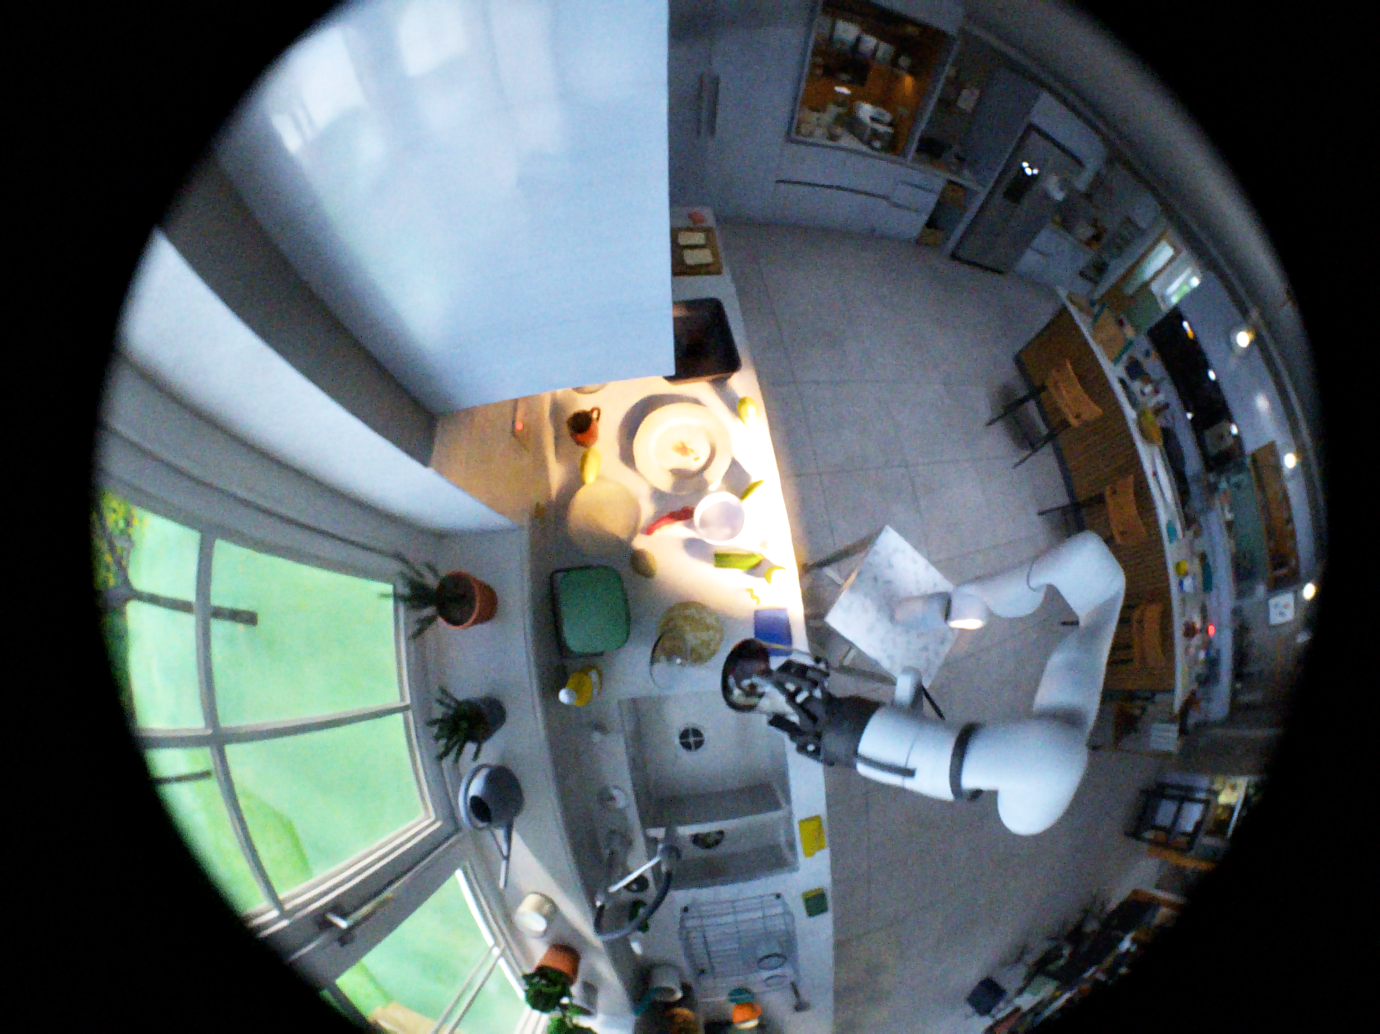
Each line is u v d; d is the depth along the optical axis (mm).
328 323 206
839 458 2053
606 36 92
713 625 863
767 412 2109
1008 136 1407
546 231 230
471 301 274
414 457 378
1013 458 2164
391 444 331
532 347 358
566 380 427
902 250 2778
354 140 85
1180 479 1225
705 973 529
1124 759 1436
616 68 116
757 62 1243
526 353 365
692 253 1230
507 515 646
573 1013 263
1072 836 1261
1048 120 1028
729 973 543
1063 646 242
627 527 940
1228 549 1158
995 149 1622
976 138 1736
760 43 1097
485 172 162
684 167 2064
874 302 2479
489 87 102
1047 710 206
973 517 2004
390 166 121
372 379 289
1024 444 2213
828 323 2360
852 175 2142
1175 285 2190
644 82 129
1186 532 1104
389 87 65
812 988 504
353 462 337
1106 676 1598
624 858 620
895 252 2750
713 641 852
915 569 1018
